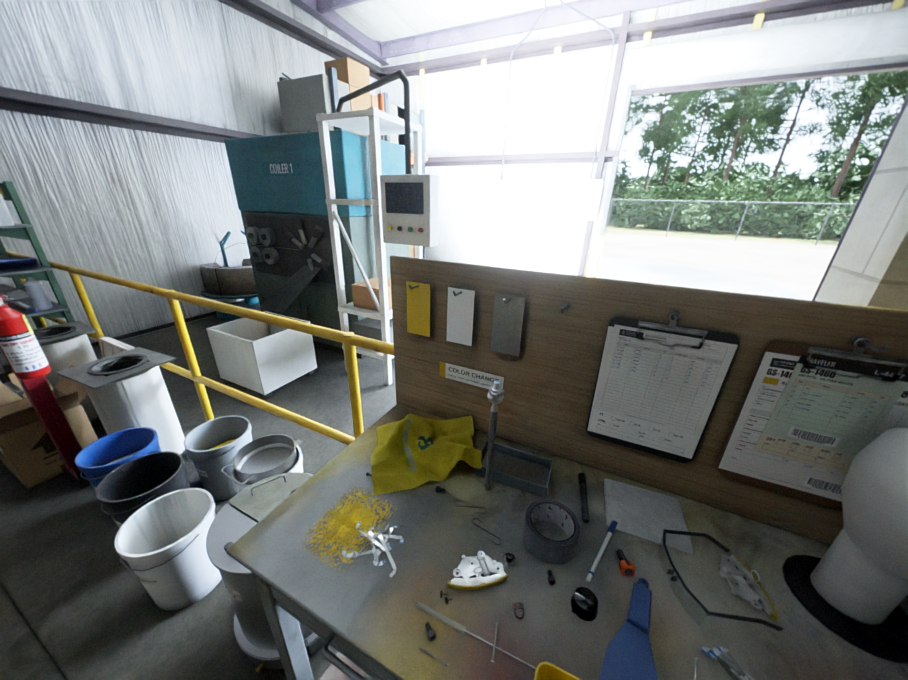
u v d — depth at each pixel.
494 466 0.853
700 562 0.653
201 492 1.441
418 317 0.941
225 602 1.363
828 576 0.585
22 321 1.532
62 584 1.411
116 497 1.535
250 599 1.037
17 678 1.137
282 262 3.413
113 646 1.222
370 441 0.957
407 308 0.948
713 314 0.645
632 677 0.489
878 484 0.492
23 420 1.768
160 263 3.955
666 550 0.627
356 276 3.102
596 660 0.509
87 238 3.374
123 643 1.231
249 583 1.005
